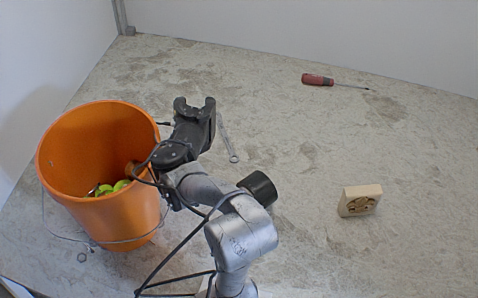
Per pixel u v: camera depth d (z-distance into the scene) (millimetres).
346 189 1070
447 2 1174
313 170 1216
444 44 1283
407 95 1394
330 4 1307
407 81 1433
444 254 1053
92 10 1378
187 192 676
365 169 1217
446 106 1367
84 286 1010
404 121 1325
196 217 1130
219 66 1472
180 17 1497
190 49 1528
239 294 785
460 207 1136
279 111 1348
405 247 1070
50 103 1281
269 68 1465
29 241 1078
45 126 1280
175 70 1462
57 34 1228
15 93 1105
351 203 1087
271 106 1361
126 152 1091
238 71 1456
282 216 1131
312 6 1331
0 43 994
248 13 1415
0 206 1128
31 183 1190
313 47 1445
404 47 1340
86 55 1416
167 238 1093
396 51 1361
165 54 1513
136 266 1046
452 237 1081
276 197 1108
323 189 1179
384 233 1096
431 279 1013
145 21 1548
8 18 996
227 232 547
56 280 1016
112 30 1540
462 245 1066
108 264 1047
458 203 1144
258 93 1394
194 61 1489
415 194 1165
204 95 1390
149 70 1465
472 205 1139
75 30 1315
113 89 1413
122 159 1109
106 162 1108
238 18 1440
